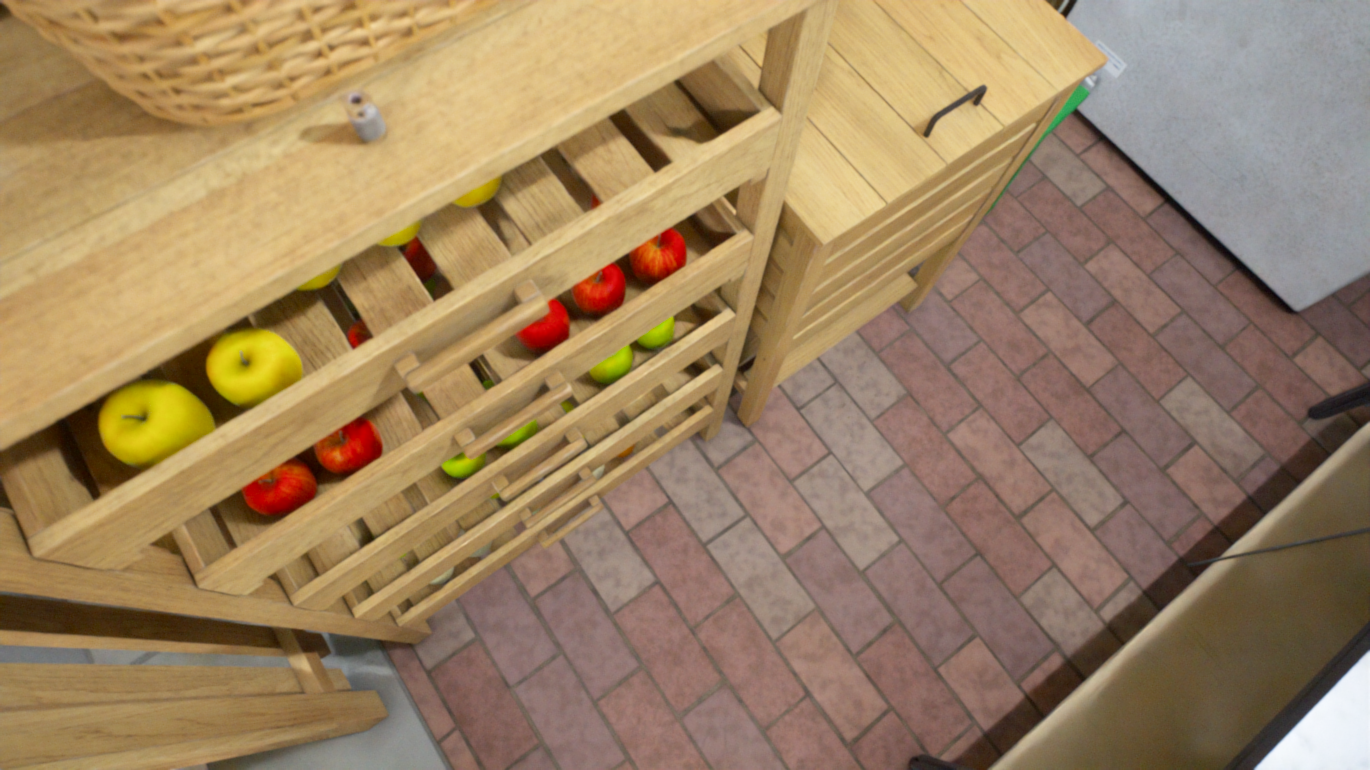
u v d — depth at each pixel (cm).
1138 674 132.1
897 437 170.4
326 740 144.5
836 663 152.8
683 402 127.8
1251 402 176.8
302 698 115.6
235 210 46.1
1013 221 192.3
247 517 81.1
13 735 60.7
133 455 56.8
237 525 80.7
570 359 83.7
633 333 89.1
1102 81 190.9
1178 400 176.2
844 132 100.9
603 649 152.2
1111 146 202.0
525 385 81.8
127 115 48.3
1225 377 178.9
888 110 102.5
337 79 49.2
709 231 95.3
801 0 55.1
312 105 49.1
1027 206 194.2
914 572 159.9
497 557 134.8
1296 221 170.0
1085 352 179.8
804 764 146.1
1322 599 137.9
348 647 150.6
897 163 99.4
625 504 162.9
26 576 54.9
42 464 58.3
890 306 182.3
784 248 111.6
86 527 54.0
